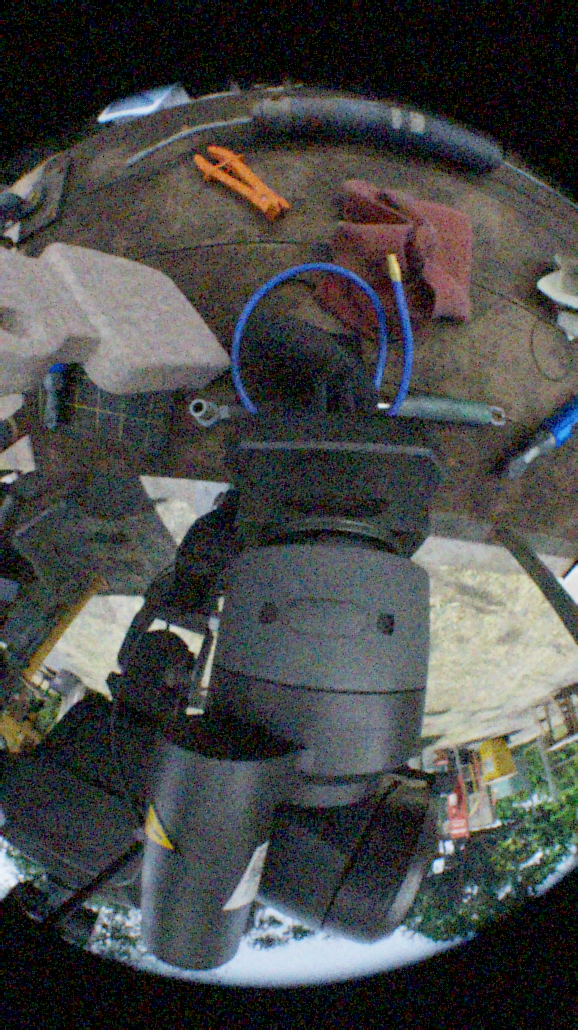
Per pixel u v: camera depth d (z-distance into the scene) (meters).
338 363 0.164
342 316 0.253
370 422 0.119
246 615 0.083
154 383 0.192
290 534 0.104
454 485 0.339
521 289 0.167
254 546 0.136
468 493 0.340
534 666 1.858
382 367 0.262
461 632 1.671
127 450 0.385
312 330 0.220
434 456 0.110
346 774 0.052
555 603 0.717
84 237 0.200
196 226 0.203
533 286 0.157
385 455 0.113
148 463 0.396
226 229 0.205
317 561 0.078
